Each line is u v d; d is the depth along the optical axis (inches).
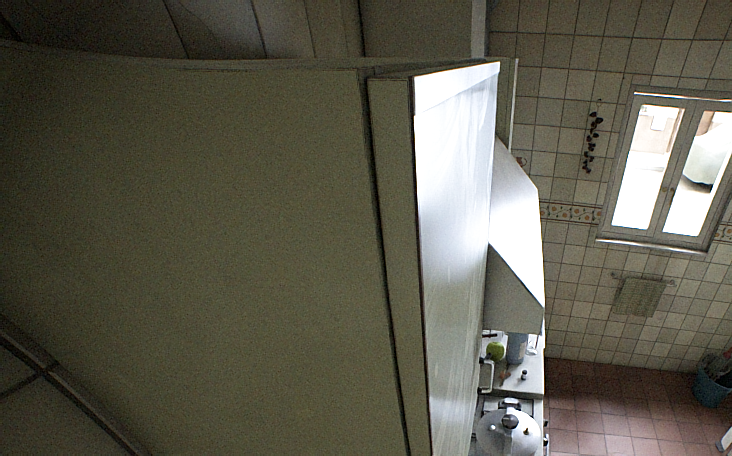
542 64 73.21
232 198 6.44
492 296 31.54
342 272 7.29
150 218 6.92
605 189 89.17
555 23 68.24
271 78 5.05
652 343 118.44
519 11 67.76
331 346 8.70
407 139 5.58
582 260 103.17
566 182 89.58
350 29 26.66
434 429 11.35
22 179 6.73
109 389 11.57
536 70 74.11
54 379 10.98
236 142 5.74
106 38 11.46
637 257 99.89
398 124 5.43
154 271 7.85
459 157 10.16
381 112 5.34
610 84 73.81
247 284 7.78
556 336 122.26
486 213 23.03
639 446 101.84
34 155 6.36
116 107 5.60
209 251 7.30
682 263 98.78
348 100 5.16
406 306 7.80
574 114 78.88
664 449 101.05
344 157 5.76
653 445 102.08
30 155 6.38
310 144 5.66
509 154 52.20
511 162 50.39
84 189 6.67
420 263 7.07
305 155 5.79
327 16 23.36
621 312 109.33
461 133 9.99
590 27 67.90
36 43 10.07
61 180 6.61
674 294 105.55
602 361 126.49
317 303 7.89
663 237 96.21
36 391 10.55
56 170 6.49
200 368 10.02
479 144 14.78
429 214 7.38
